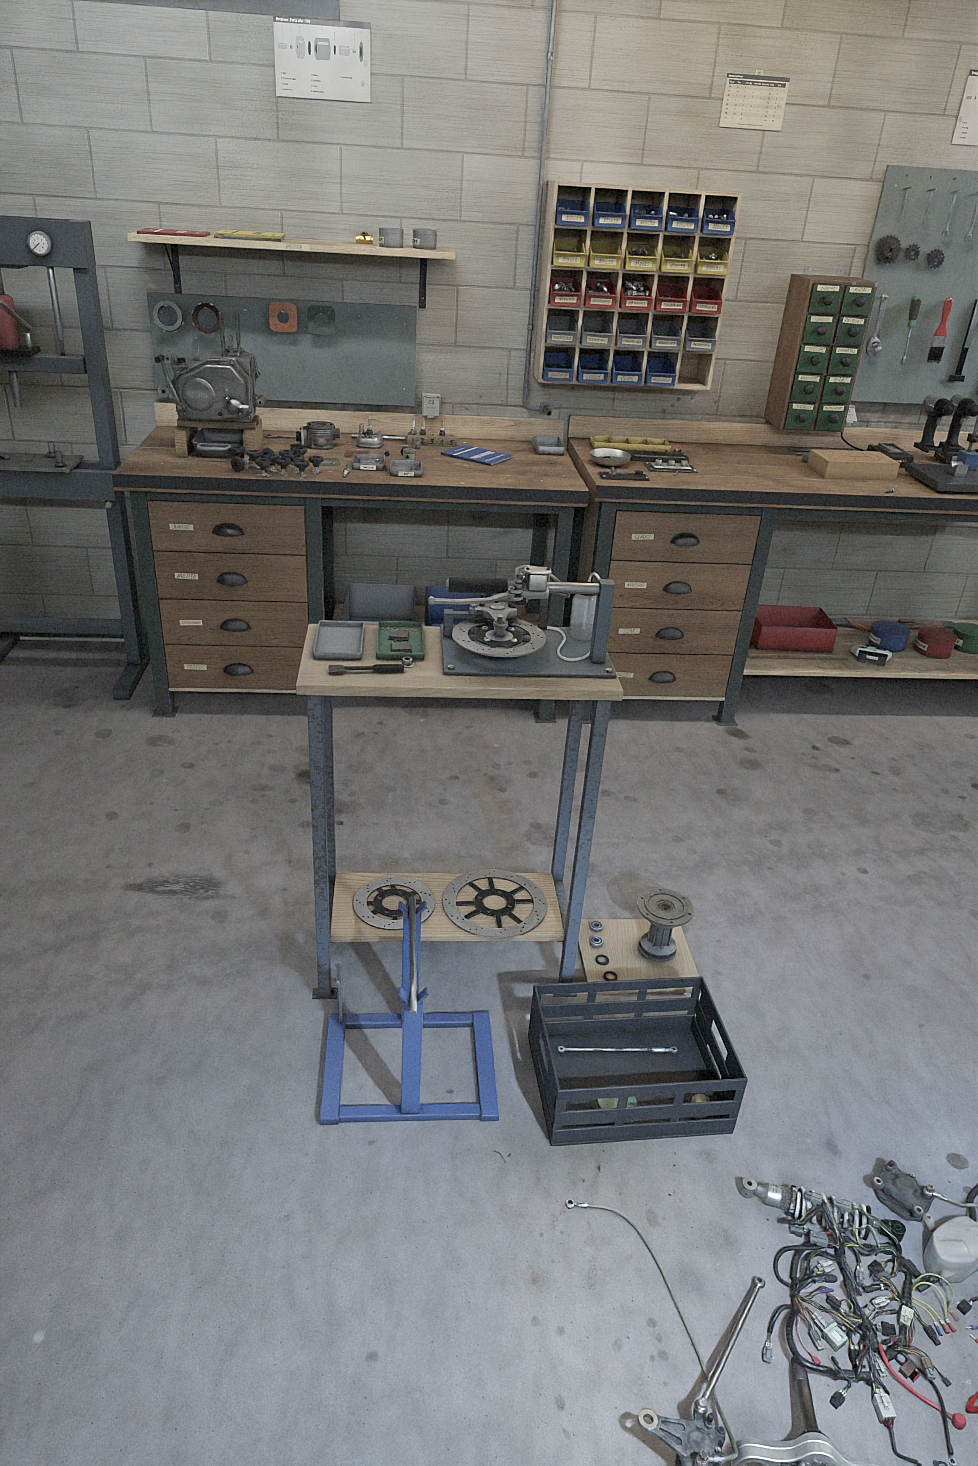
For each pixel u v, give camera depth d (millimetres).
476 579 1984
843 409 3543
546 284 3300
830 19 3125
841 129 3281
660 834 3057
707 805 3214
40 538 3783
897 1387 1681
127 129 3141
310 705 1978
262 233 3209
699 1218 1934
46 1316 1702
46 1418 1567
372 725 3543
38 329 3415
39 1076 2136
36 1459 1517
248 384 3162
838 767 3473
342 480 3116
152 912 2613
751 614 3483
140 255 3323
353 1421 1588
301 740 3424
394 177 3260
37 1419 1565
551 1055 2050
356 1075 2187
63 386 3514
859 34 3151
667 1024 2341
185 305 3382
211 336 3437
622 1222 1917
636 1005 2295
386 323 3456
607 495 3185
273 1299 1750
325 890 2216
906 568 4102
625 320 3526
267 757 3315
